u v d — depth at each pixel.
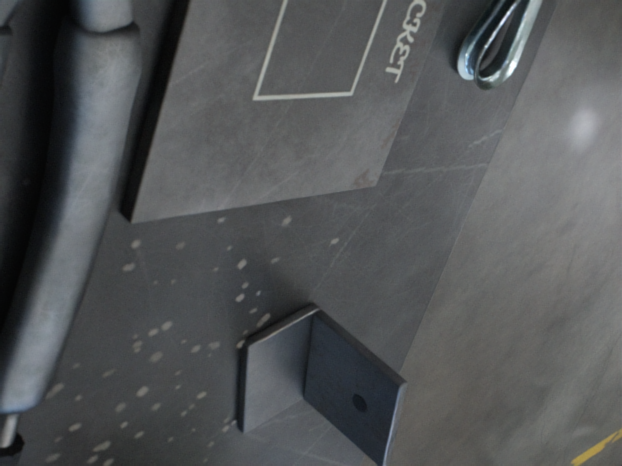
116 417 0.407
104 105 0.286
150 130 0.324
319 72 0.364
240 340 0.440
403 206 0.475
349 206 0.441
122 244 0.351
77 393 0.380
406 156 0.451
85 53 0.274
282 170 0.382
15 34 0.272
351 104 0.389
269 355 0.455
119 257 0.353
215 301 0.410
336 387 0.477
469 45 0.430
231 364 0.446
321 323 0.461
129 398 0.406
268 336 0.446
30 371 0.330
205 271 0.394
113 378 0.391
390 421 0.460
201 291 0.399
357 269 0.478
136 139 0.327
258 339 0.443
